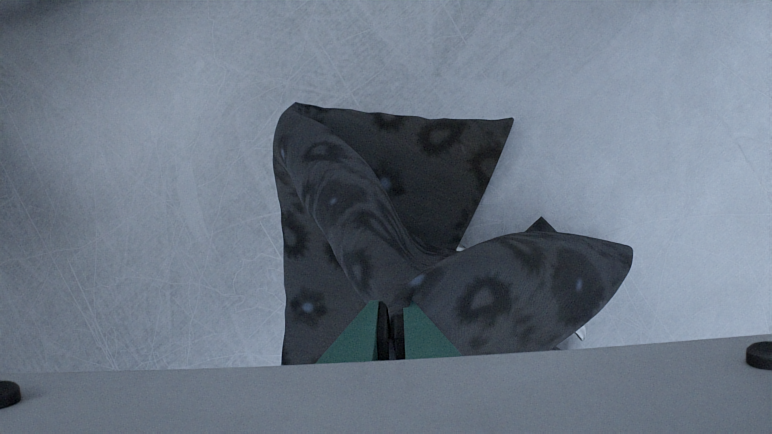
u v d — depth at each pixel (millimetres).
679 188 372
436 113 387
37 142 413
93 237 408
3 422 99
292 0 397
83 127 410
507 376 108
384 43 391
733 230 368
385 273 227
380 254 236
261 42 399
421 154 376
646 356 112
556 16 381
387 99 390
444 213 377
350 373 113
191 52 403
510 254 243
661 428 89
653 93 374
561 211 378
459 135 372
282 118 352
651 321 372
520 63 382
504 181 382
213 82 401
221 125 400
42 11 415
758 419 89
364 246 241
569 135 379
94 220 408
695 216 370
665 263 372
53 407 104
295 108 365
